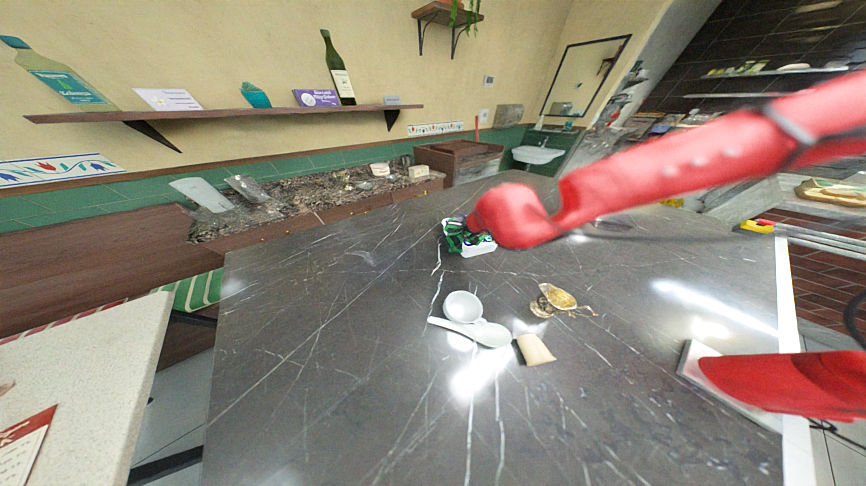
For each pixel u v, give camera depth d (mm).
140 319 587
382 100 1126
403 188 1156
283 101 887
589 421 324
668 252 671
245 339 444
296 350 423
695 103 3623
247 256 684
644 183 146
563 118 1872
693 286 550
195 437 803
